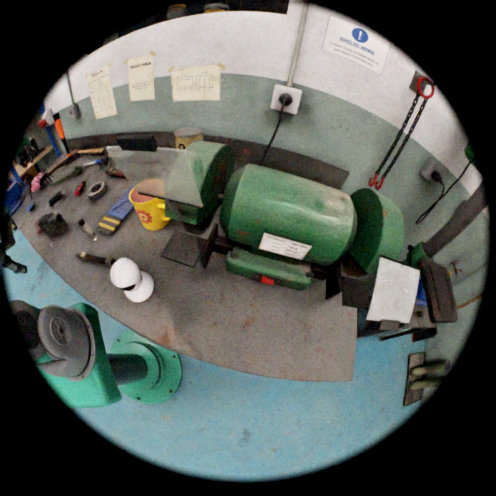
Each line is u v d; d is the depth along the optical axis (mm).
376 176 482
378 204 205
